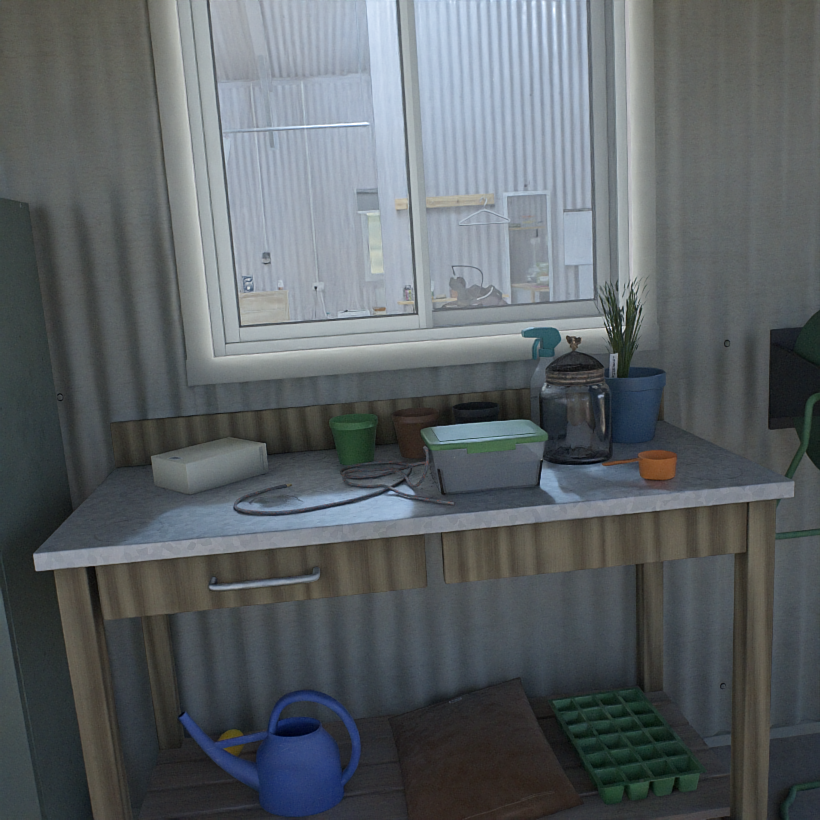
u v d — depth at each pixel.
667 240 1.852
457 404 1.753
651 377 1.641
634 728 1.767
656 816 1.532
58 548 1.261
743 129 1.811
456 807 1.523
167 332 1.761
